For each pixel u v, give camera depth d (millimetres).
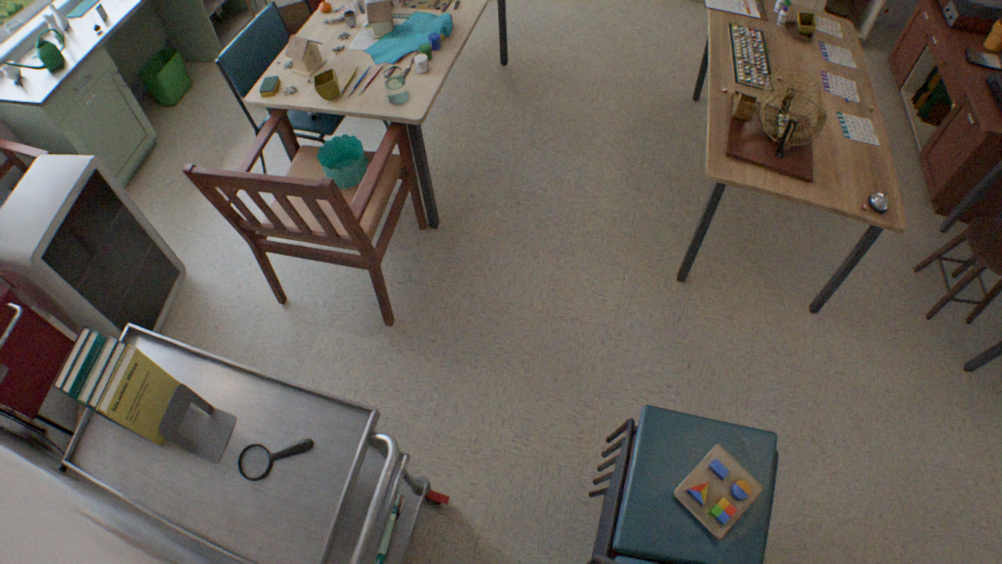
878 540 1763
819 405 2073
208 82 3374
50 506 1002
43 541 714
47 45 2165
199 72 3452
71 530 890
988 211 2369
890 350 2162
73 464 1173
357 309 2424
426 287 2460
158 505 1124
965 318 2205
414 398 2207
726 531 1242
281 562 1062
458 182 2753
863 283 2344
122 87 2617
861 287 2334
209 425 1220
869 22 3092
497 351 2290
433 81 2045
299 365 2303
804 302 2316
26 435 2161
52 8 2346
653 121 2914
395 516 1814
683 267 2301
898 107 2981
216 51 3388
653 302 2362
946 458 1886
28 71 2275
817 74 2025
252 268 2568
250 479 1142
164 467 1170
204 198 2825
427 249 2561
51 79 2199
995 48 2312
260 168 2901
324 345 2345
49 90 2148
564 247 2526
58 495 1191
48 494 1127
